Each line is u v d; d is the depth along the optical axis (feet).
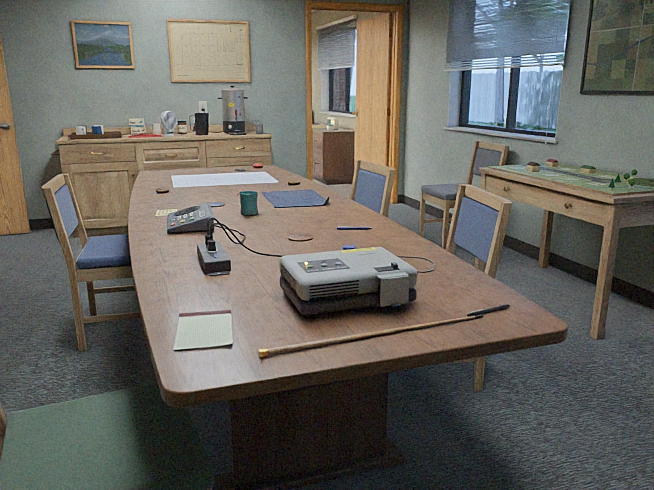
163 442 4.283
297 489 6.079
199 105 17.891
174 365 3.720
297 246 6.505
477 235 7.995
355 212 8.271
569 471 6.352
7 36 15.785
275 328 4.288
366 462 6.361
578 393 7.970
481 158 15.381
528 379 8.355
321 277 4.390
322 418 6.076
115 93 17.042
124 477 3.899
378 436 6.383
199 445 4.262
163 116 16.349
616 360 8.929
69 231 9.190
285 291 4.820
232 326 4.326
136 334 9.918
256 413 5.799
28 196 17.011
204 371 3.640
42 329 10.134
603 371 8.584
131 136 16.587
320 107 29.349
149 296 4.954
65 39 16.255
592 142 12.078
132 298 11.617
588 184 9.964
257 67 18.176
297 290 4.425
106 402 4.831
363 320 4.431
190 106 17.829
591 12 11.721
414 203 20.184
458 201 8.668
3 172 16.134
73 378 8.418
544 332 4.207
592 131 12.051
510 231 15.057
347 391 6.089
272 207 8.632
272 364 3.730
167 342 4.057
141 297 4.931
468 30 15.827
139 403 4.814
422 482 6.182
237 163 17.135
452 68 16.786
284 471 6.097
